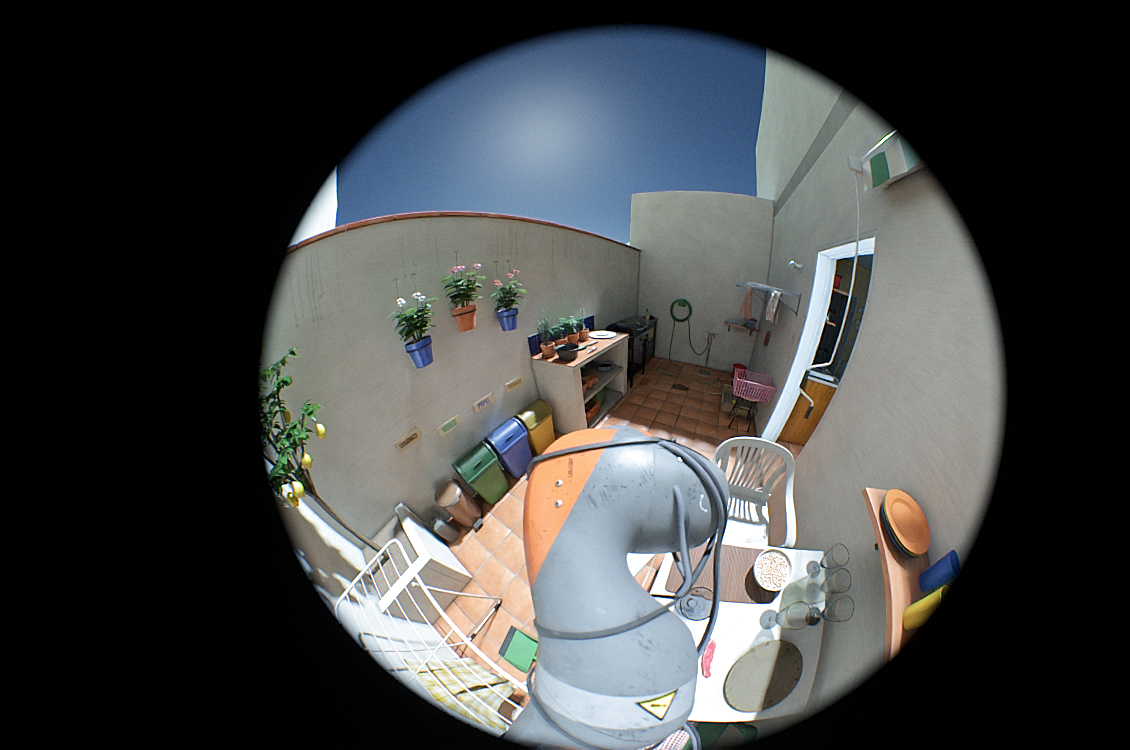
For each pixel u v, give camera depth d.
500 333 1.366
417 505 0.808
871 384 0.508
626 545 0.137
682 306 3.424
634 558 1.065
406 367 0.737
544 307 1.722
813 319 1.259
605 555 0.118
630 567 1.009
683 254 2.948
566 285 1.894
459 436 1.180
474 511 1.096
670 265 3.133
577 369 1.670
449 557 0.723
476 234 0.866
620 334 2.414
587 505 0.139
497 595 0.699
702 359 3.762
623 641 0.065
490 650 0.349
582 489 0.147
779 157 1.130
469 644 0.132
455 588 0.589
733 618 0.340
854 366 0.645
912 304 0.237
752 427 2.268
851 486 0.495
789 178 1.096
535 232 1.295
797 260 1.385
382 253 0.376
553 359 1.696
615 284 2.793
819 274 1.060
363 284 0.346
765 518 0.909
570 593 0.088
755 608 0.351
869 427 0.484
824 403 1.616
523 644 0.461
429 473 0.935
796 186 1.005
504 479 1.385
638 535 0.144
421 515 0.824
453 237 0.733
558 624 0.071
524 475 1.600
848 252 0.682
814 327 1.284
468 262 0.913
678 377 3.370
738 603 0.383
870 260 1.269
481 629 0.453
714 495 0.161
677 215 2.610
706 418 2.425
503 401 1.551
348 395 0.393
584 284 2.155
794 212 1.241
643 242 3.076
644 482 0.157
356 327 0.383
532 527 0.126
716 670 0.186
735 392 2.083
